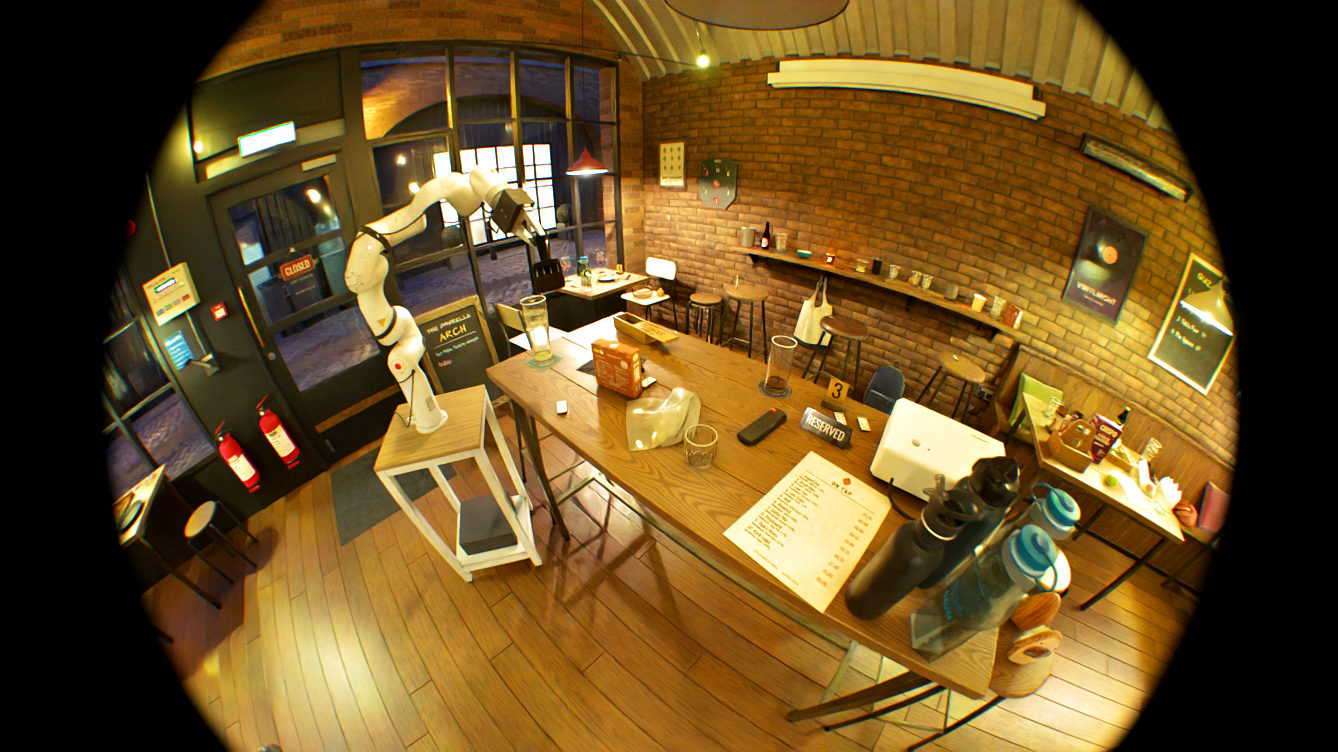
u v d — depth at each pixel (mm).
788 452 703
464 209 715
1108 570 942
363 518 1501
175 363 704
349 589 1135
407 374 879
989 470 314
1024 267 1391
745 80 1979
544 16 1557
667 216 3139
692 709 941
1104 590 739
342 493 1622
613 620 1244
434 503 1677
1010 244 1401
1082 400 1304
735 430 764
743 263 2863
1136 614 626
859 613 392
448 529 1547
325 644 866
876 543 505
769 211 2467
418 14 988
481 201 740
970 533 331
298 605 961
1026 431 1507
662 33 1880
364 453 1953
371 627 1017
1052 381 1447
